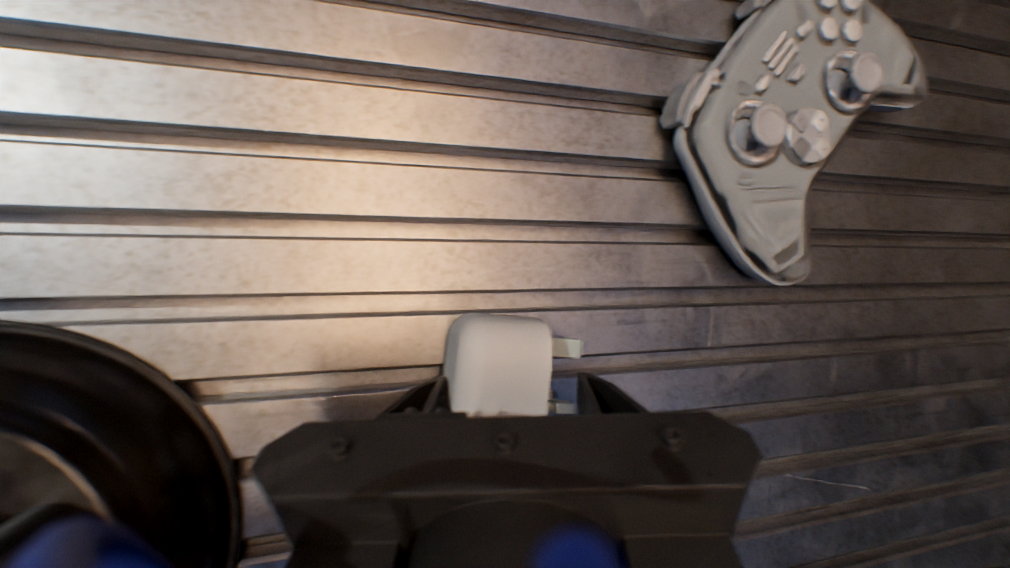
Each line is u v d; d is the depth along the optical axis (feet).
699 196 0.736
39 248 0.532
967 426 0.999
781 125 0.654
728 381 0.815
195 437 0.567
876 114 0.906
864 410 0.910
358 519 0.369
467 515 0.352
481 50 0.677
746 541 0.832
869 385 0.913
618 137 0.744
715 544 0.375
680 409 0.787
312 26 0.611
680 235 0.827
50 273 0.535
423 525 0.374
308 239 0.615
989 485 1.028
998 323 1.022
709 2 0.789
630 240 0.798
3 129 0.551
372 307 0.677
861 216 0.899
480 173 0.680
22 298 0.529
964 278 0.988
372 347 0.640
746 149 0.693
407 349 0.654
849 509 0.925
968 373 0.997
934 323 0.963
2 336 0.514
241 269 0.592
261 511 0.603
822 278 0.873
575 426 0.352
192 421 0.573
